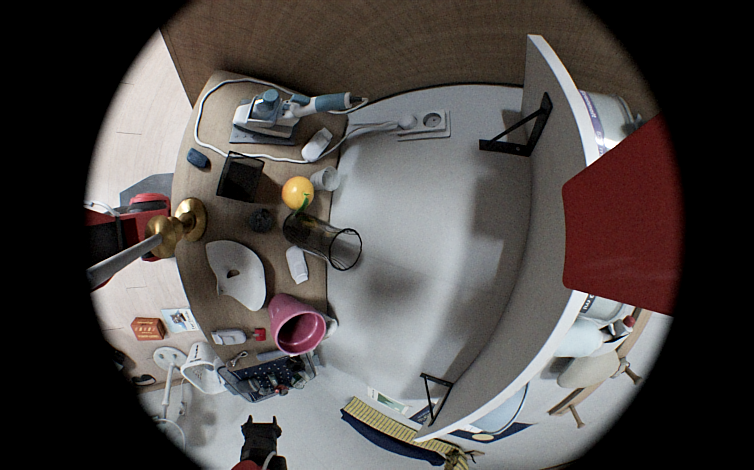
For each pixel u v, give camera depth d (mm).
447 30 70
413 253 294
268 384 252
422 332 278
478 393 82
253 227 227
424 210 280
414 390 276
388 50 143
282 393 264
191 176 100
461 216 240
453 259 249
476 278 223
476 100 195
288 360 360
